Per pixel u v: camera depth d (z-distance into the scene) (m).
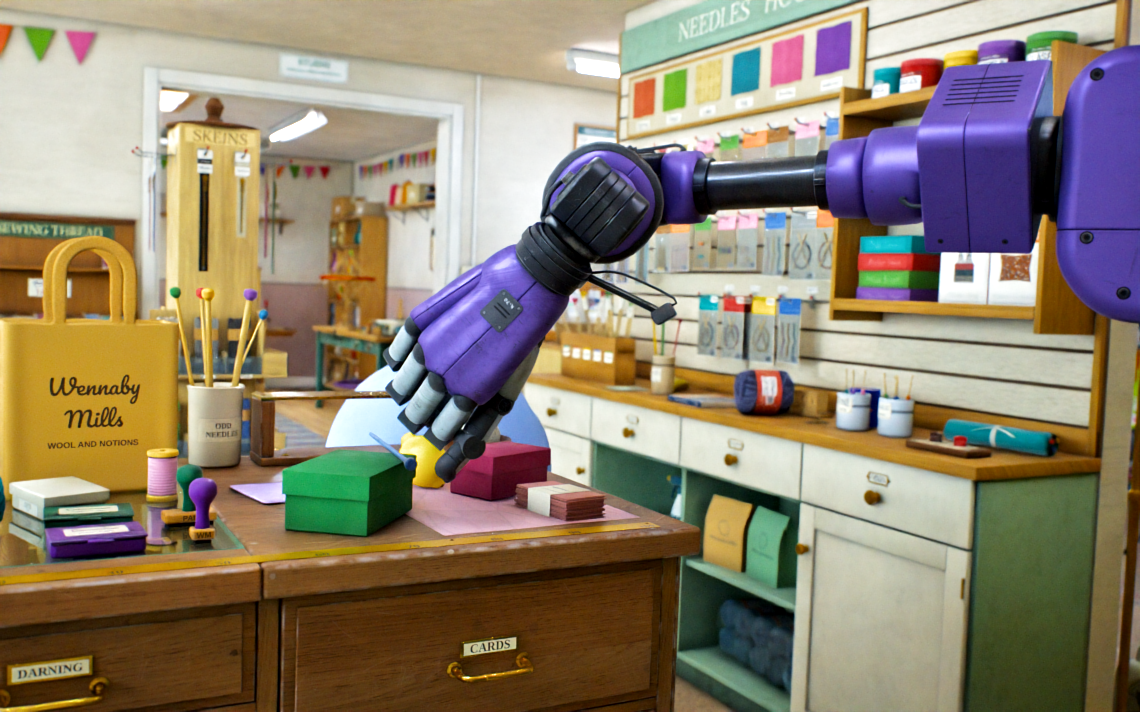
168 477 1.331
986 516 2.261
